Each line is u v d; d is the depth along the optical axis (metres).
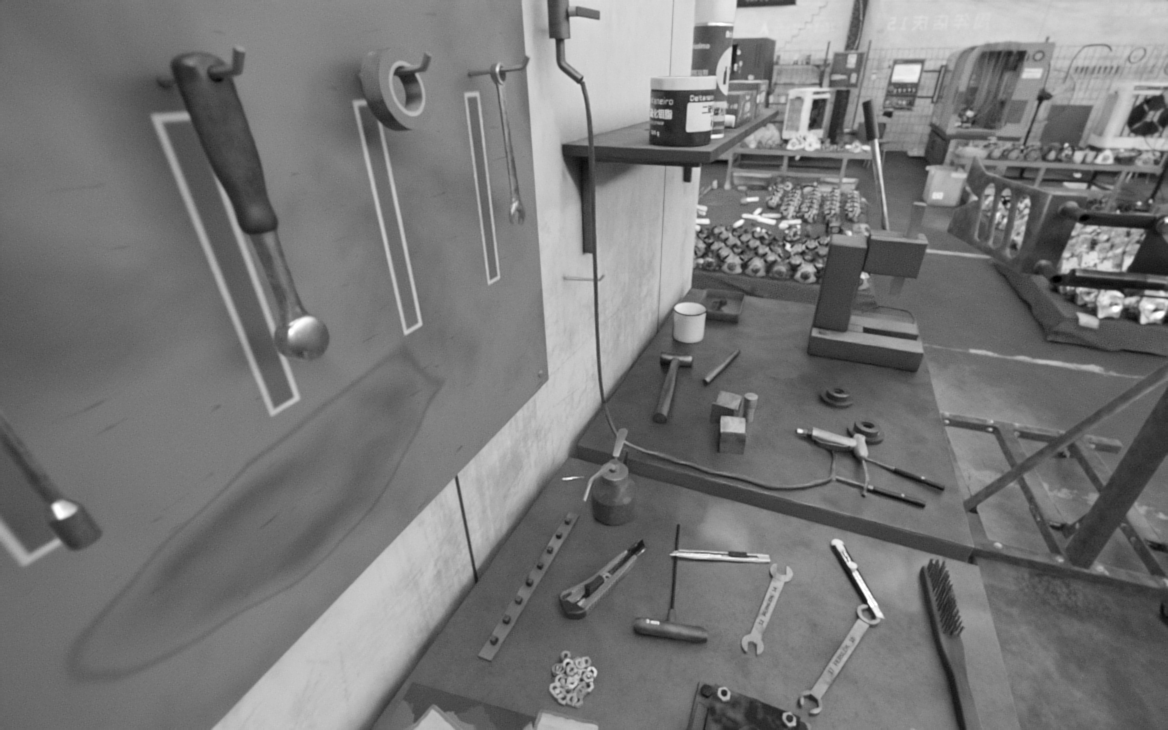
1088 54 9.001
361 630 0.607
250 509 0.428
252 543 0.435
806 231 4.796
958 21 9.422
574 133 0.871
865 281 3.647
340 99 0.435
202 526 0.393
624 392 1.266
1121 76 8.974
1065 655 1.550
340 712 0.600
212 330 0.374
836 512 0.925
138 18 0.304
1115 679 1.489
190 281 0.355
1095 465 2.087
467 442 0.709
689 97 0.755
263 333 0.410
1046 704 1.432
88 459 0.320
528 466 0.943
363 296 0.496
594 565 0.827
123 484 0.340
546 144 0.794
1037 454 1.649
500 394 0.768
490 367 0.729
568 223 0.912
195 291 0.359
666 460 1.046
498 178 0.664
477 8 0.570
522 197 0.725
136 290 0.327
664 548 0.855
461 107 0.575
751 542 0.865
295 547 0.476
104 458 0.328
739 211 5.674
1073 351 3.188
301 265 0.430
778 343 1.485
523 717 0.632
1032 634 1.607
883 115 10.055
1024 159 6.083
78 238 0.297
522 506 0.950
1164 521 2.001
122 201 0.313
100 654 0.346
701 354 1.430
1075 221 1.378
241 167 0.323
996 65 7.901
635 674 0.678
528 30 0.696
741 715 0.567
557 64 0.725
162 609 0.378
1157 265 1.343
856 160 9.640
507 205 0.694
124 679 0.362
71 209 0.292
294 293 0.371
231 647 0.435
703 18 0.805
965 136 7.610
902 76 9.067
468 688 0.664
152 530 0.362
